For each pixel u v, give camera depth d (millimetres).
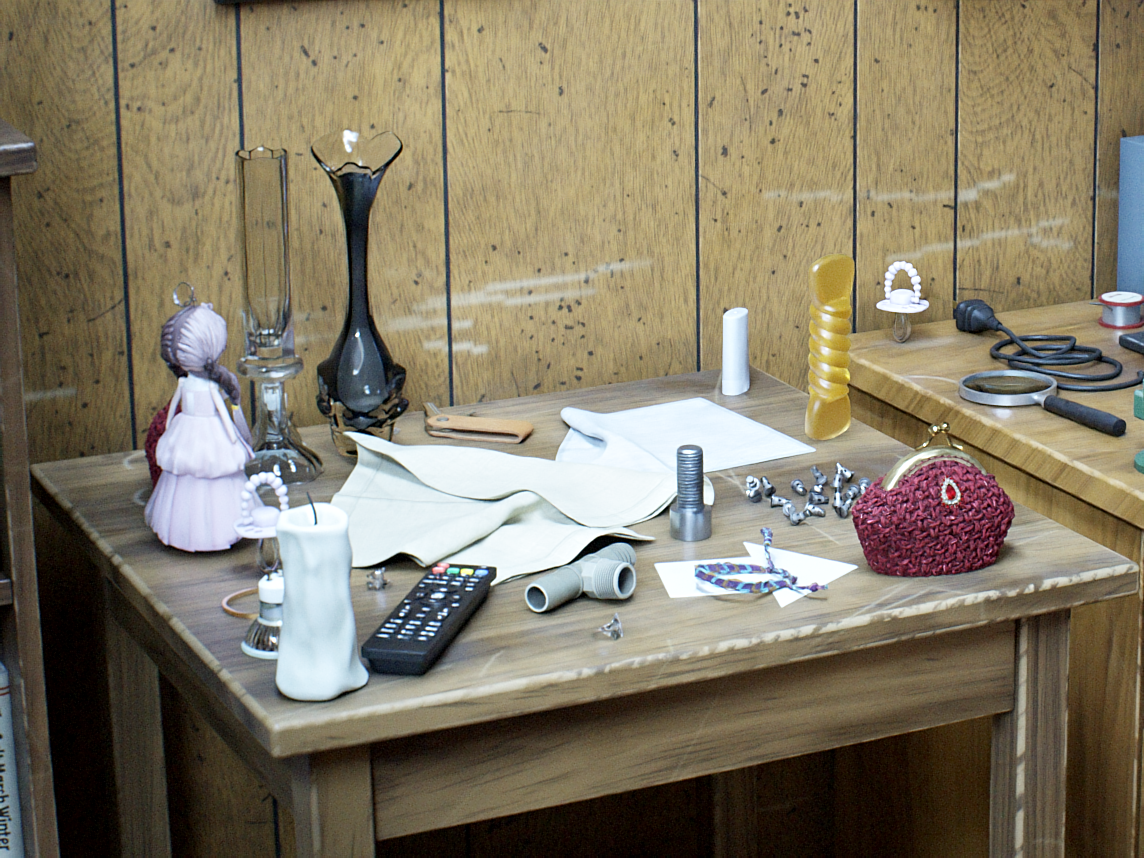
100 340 2390
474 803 1967
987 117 2768
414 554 2113
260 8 2407
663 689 2022
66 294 2369
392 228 2499
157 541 2172
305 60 2434
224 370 2133
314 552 1862
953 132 2753
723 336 2552
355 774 1911
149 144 2381
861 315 2740
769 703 2066
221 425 2139
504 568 2117
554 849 2685
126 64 2360
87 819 2457
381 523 2213
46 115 2335
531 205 2558
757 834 2789
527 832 2668
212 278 2429
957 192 2769
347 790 1910
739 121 2642
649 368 2643
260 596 1959
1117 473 2320
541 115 2547
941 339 2698
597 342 2613
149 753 2360
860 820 2744
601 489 2274
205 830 2512
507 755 1973
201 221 2415
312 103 2444
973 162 2769
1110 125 2837
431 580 2044
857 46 2688
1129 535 2311
